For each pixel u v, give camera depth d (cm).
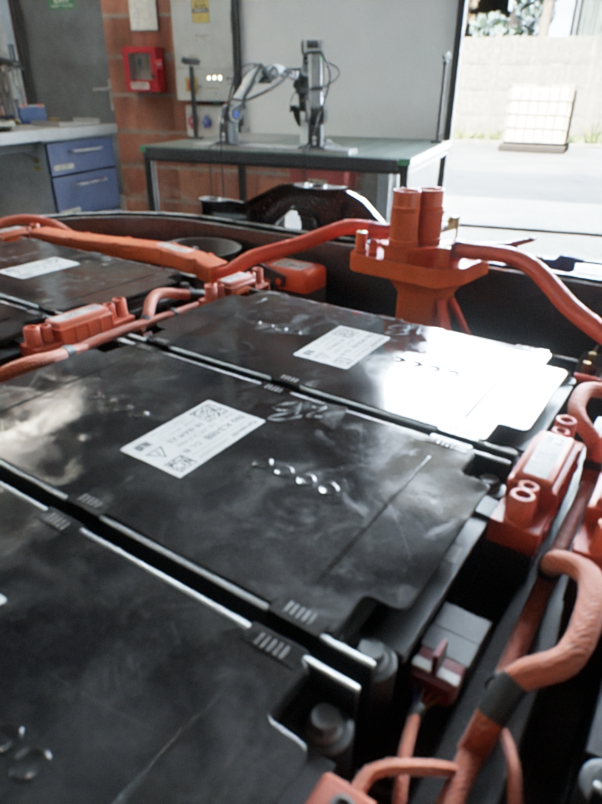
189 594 26.1
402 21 322.1
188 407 40.9
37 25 465.1
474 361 48.1
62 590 26.0
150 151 287.6
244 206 98.9
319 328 54.4
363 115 349.6
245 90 273.9
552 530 37.2
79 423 38.8
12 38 338.7
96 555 28.0
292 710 22.7
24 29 470.0
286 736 20.3
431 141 318.0
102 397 42.1
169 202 478.6
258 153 269.0
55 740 20.1
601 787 19.0
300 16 338.8
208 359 48.4
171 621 24.6
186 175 463.7
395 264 66.5
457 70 319.4
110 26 432.2
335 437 37.6
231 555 28.1
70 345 52.1
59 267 71.5
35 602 25.4
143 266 72.4
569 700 34.0
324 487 32.9
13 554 28.0
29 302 60.5
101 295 62.3
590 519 31.4
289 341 51.6
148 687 21.9
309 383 44.3
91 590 26.0
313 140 262.3
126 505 31.3
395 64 332.2
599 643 37.3
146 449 36.1
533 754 31.2
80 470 34.1
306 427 38.6
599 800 19.1
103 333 55.7
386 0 320.5
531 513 31.1
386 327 54.7
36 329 51.4
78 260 74.5
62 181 306.1
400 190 65.3
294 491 32.5
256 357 48.5
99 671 22.5
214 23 394.1
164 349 50.8
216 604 27.5
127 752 19.7
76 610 25.0
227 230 92.7
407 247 65.4
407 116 341.5
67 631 24.1
